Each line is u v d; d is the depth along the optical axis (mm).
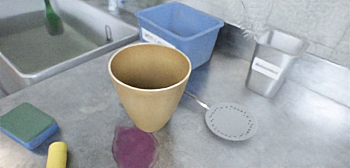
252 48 695
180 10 722
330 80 589
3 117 425
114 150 427
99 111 500
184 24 733
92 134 451
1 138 425
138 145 440
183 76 436
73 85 559
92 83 571
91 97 532
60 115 481
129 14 974
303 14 597
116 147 433
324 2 554
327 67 579
